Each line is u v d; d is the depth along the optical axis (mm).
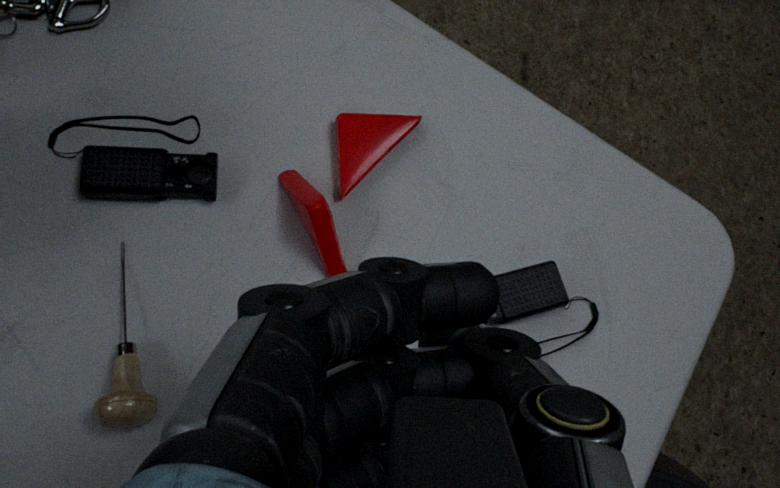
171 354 467
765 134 1423
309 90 548
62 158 492
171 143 512
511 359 199
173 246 489
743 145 1403
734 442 1203
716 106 1419
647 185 586
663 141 1365
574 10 1418
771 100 1454
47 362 450
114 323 466
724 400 1223
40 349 451
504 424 78
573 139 585
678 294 561
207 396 118
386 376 192
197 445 105
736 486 1179
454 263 203
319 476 163
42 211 478
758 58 1481
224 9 554
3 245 466
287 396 126
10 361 446
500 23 1370
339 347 165
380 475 200
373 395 186
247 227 504
